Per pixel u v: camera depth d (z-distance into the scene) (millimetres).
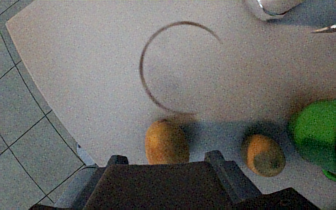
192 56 219
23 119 633
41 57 156
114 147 155
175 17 228
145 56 201
